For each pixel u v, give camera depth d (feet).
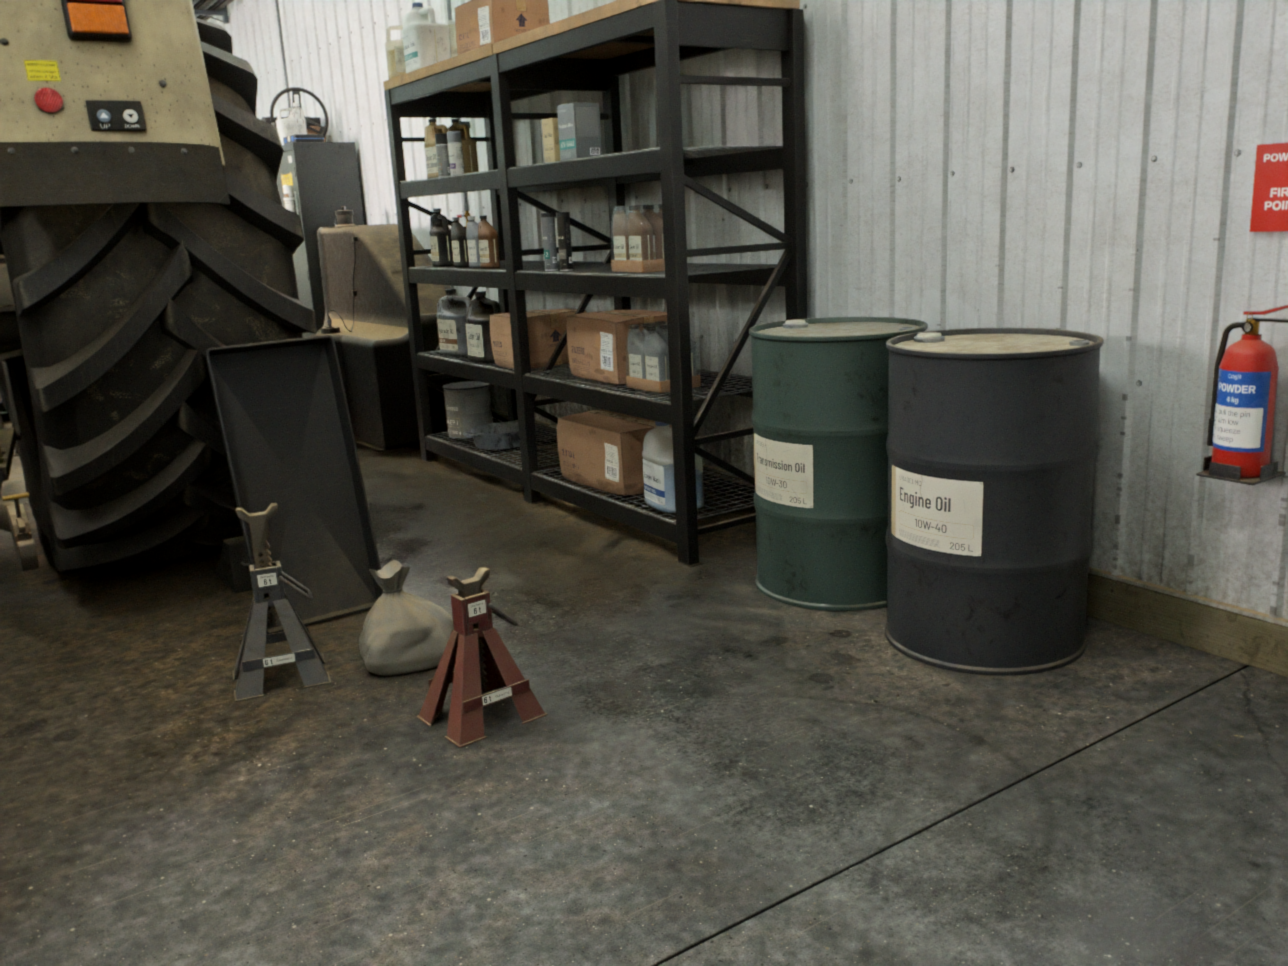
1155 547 10.185
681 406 12.508
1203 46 8.996
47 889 7.160
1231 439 8.810
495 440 17.705
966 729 8.680
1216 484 9.586
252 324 11.888
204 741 9.139
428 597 12.380
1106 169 9.917
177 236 11.132
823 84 12.650
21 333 11.108
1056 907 6.466
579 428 14.998
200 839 7.660
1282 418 9.016
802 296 13.238
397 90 17.624
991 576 9.411
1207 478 9.642
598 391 14.037
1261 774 7.802
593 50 14.811
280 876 7.172
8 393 12.933
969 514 9.355
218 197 10.953
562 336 16.149
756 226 12.799
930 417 9.380
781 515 11.387
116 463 11.509
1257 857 6.846
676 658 10.343
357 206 25.172
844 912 6.519
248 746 9.010
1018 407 9.031
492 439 17.702
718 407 15.457
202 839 7.659
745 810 7.676
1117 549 10.457
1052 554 9.404
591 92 16.698
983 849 7.076
